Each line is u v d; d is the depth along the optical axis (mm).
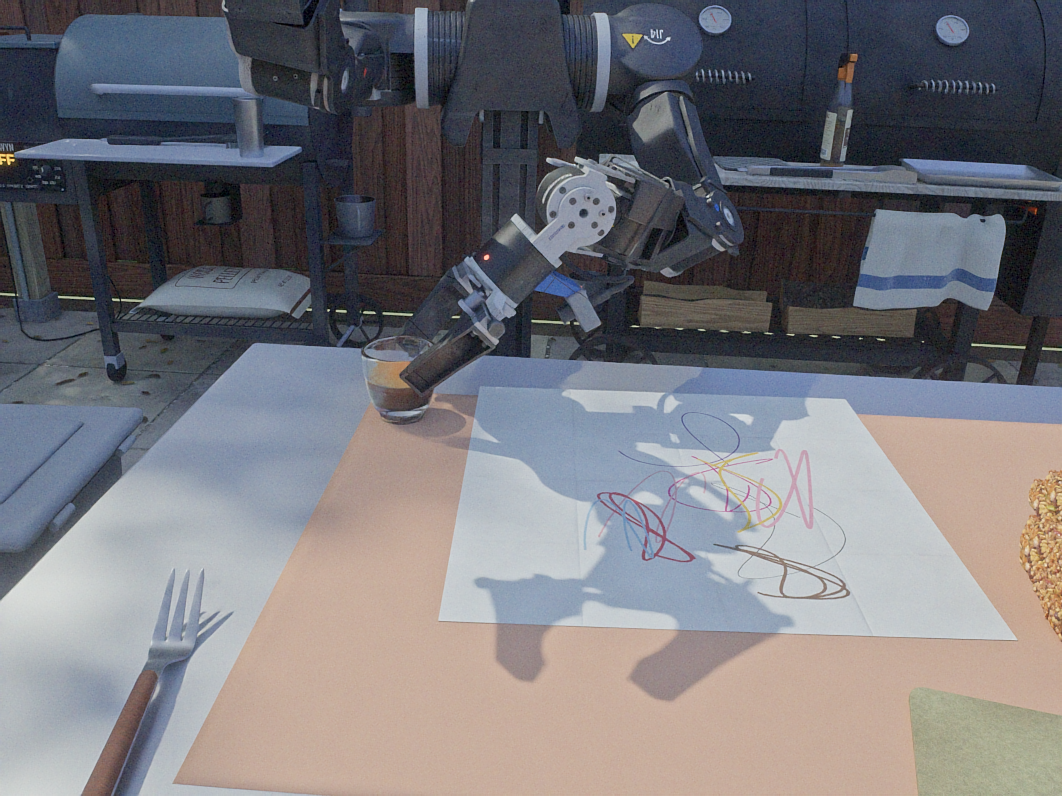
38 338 3409
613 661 508
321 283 2842
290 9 660
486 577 576
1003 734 458
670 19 970
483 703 475
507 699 478
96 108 2642
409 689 482
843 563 602
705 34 2413
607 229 737
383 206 3647
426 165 3565
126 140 2568
